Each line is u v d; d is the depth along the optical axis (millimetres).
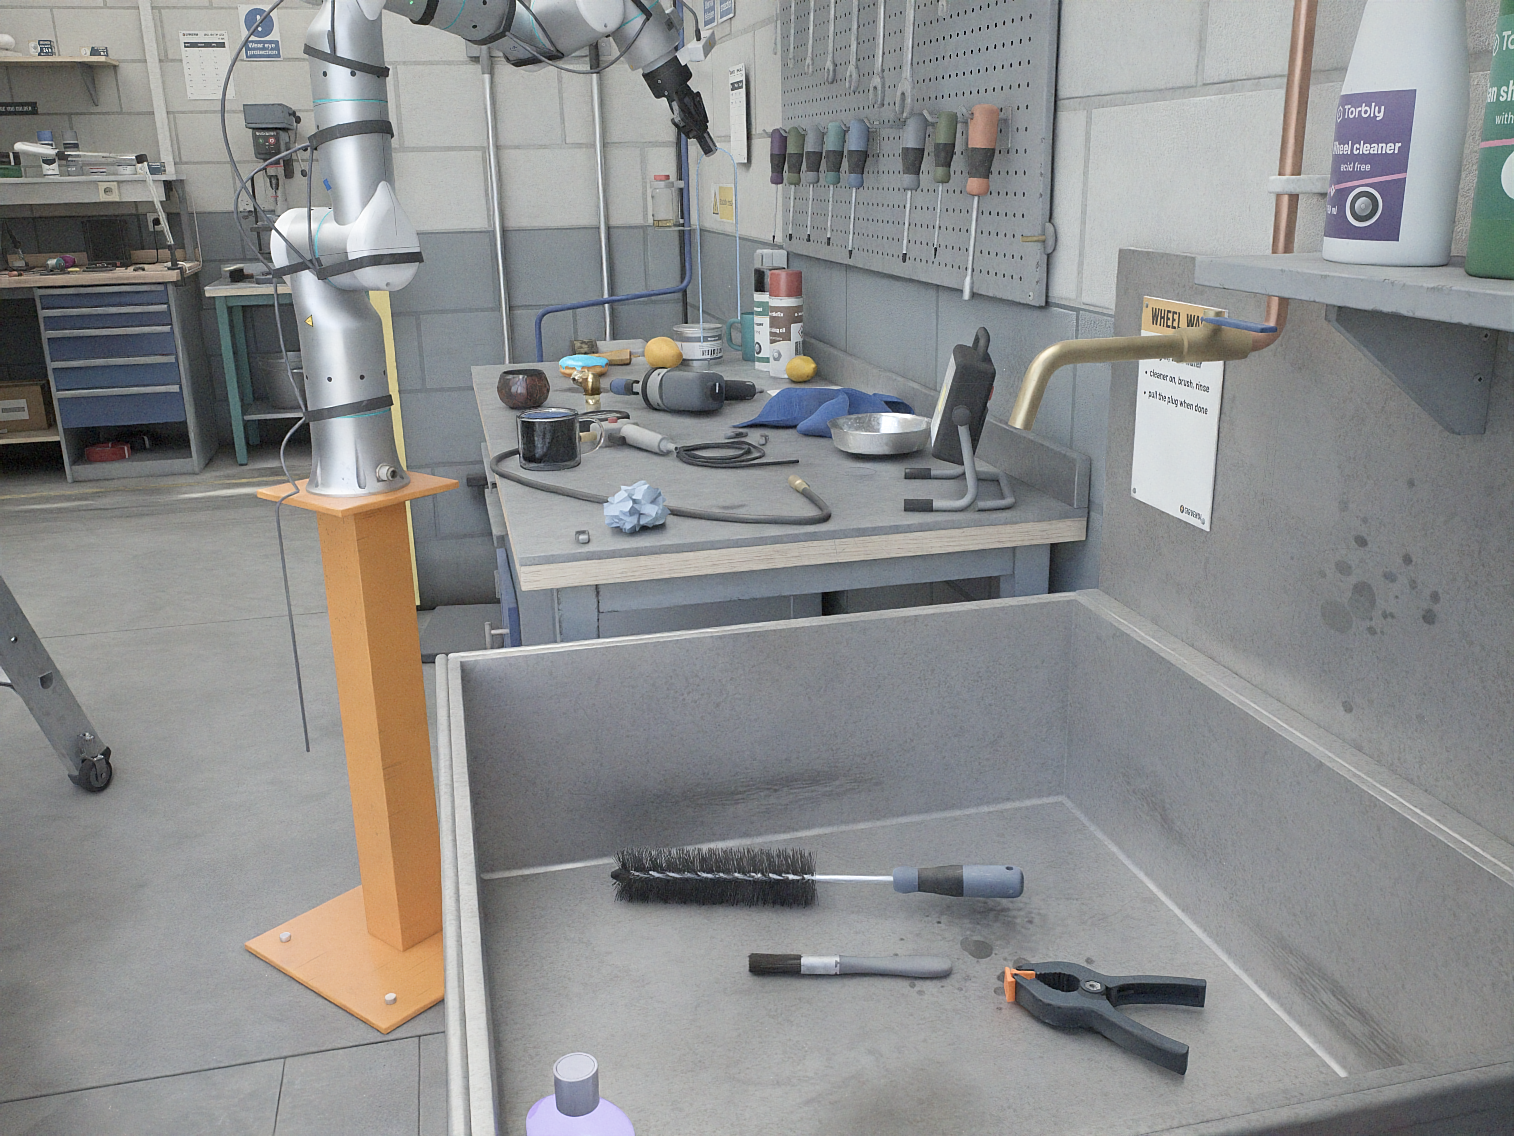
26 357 6278
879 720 1466
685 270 3777
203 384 6296
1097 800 1469
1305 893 1110
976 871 1311
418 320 3816
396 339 3816
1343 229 889
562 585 1423
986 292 1734
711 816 1451
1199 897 1276
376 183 1893
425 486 2073
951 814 1518
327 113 1856
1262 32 1157
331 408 1991
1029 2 1541
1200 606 1302
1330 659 1114
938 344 1970
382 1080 1966
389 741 2163
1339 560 1091
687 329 2672
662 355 2595
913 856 1430
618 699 1386
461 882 918
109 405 5808
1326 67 1080
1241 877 1202
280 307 6476
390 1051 2030
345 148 1865
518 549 1426
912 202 1968
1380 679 1055
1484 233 766
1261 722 1150
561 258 3858
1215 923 1252
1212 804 1239
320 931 2331
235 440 6086
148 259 6262
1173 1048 1070
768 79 2786
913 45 1909
